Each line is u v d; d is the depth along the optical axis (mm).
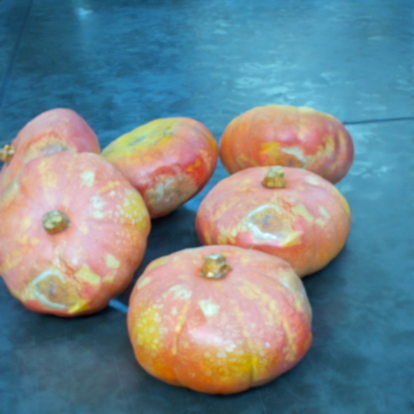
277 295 694
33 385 735
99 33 2077
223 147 1027
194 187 987
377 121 1358
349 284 877
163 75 1672
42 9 2452
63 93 1591
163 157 962
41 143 925
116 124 1400
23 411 700
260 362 670
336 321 812
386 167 1173
